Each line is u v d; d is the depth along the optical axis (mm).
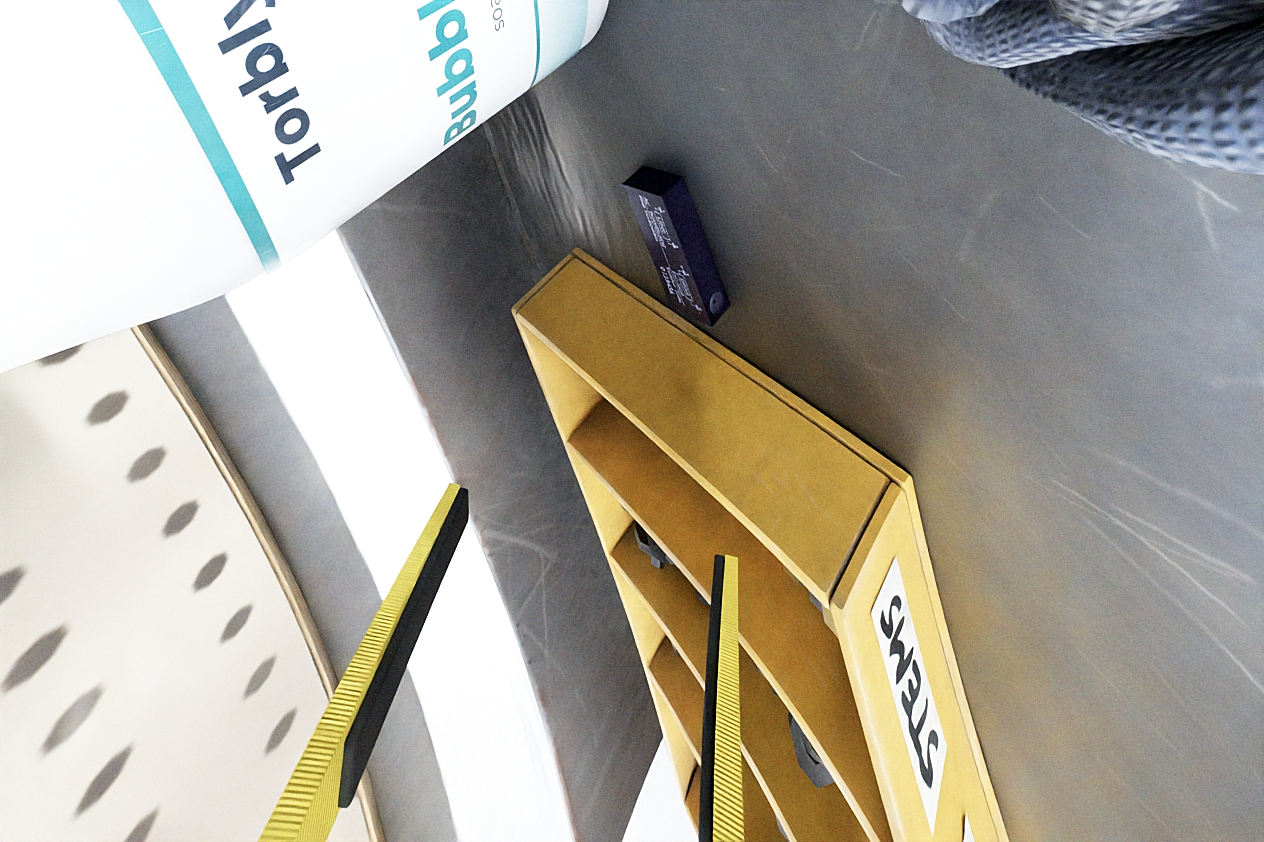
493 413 351
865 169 155
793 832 257
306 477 331
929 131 138
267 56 127
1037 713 193
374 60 143
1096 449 142
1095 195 119
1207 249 111
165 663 284
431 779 408
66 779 276
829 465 197
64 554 258
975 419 163
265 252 146
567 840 487
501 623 425
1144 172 111
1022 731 201
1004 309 143
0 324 123
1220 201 106
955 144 135
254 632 302
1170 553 142
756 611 235
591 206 273
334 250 323
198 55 119
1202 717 155
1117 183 115
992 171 131
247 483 315
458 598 401
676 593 307
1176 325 119
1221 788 160
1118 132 69
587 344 255
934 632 201
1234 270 110
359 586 359
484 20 160
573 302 274
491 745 433
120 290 130
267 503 322
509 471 364
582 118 247
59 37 108
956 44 83
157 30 114
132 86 115
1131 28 66
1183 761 164
